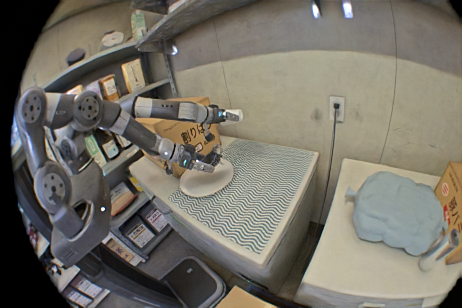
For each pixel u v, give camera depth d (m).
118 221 0.906
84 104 0.210
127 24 0.936
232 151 0.900
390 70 0.466
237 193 0.632
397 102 0.511
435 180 0.415
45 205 0.096
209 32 0.807
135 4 0.598
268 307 0.364
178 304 0.580
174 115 0.489
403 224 0.266
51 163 0.131
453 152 0.378
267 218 0.514
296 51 0.653
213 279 0.800
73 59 0.462
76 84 0.714
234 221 0.521
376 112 0.595
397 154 0.614
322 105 0.731
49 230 0.131
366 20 0.409
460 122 0.303
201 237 0.624
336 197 0.531
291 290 0.846
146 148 0.442
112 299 0.604
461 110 0.279
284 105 0.843
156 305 0.441
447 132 0.380
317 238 1.178
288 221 0.508
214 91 1.045
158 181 0.762
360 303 0.280
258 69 0.803
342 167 0.655
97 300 0.463
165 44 0.936
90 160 0.426
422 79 0.384
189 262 0.909
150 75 1.362
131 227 1.025
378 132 0.632
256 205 0.568
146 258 1.091
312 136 0.850
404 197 0.328
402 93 0.478
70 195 0.170
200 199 0.627
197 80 1.071
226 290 0.827
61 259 0.105
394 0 0.273
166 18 0.534
